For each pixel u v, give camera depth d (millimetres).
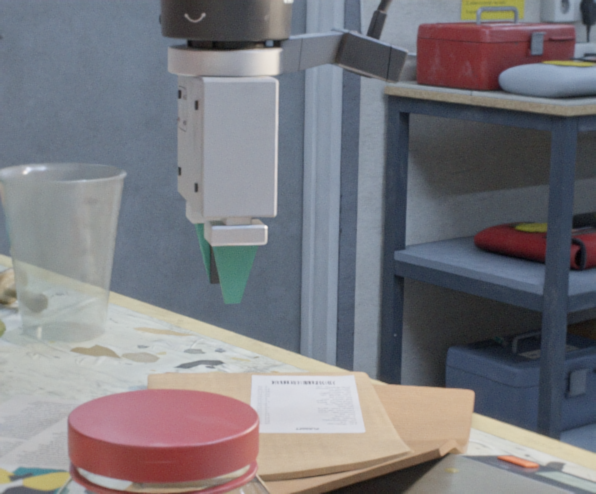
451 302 3479
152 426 511
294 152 3199
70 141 2838
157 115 2956
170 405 535
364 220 3257
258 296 3200
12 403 952
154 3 2908
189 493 497
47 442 874
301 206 3237
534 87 2920
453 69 3067
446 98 3064
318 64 921
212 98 873
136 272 2986
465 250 3277
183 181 953
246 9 877
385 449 832
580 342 3331
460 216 3451
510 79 2969
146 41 2911
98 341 1109
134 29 2889
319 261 3233
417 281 3394
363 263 3276
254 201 891
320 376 997
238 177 886
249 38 882
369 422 897
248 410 531
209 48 897
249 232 895
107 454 495
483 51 3002
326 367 1049
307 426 887
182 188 958
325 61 921
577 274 3047
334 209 3195
